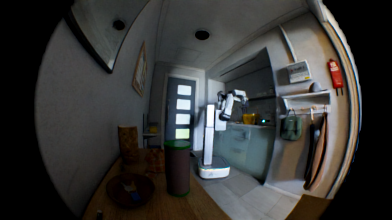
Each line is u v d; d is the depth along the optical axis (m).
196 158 2.216
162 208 0.140
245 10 0.776
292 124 0.732
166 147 0.206
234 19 1.004
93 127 0.183
